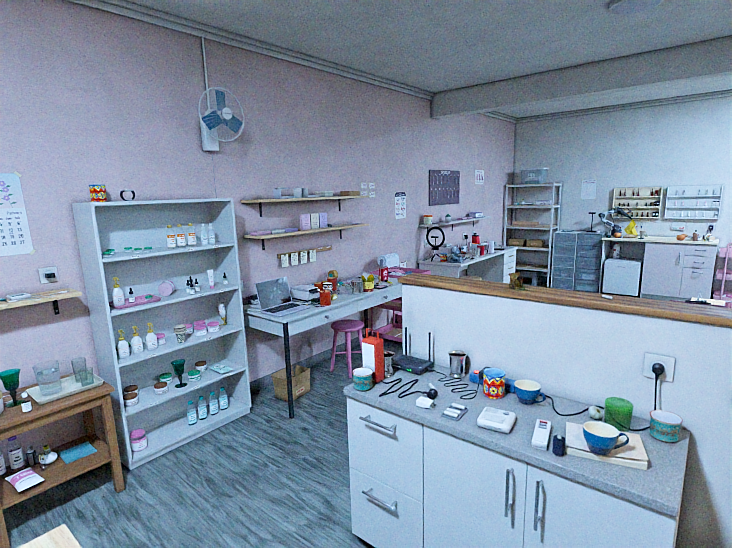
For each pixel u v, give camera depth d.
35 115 2.285
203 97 2.991
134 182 2.701
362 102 4.259
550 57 3.873
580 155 6.714
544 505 1.341
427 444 1.598
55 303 2.439
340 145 4.083
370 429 1.778
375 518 1.851
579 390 1.634
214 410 3.082
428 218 5.223
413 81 4.571
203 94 2.765
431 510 1.641
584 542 1.279
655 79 3.791
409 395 1.733
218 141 3.112
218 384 3.309
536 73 4.400
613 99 5.868
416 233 5.260
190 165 2.969
